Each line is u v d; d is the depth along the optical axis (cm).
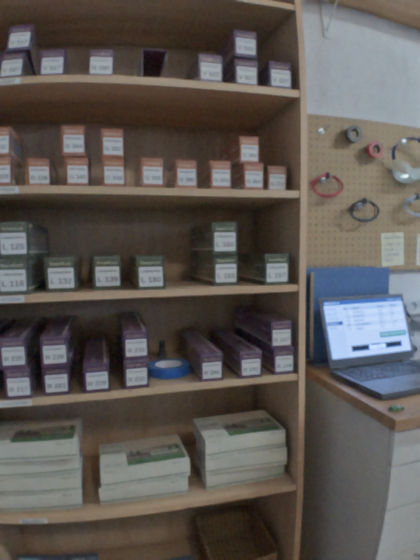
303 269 113.2
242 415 133.5
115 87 99.4
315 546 137.0
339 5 146.1
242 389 150.5
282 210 122.3
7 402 98.2
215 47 131.8
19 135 123.4
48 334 101.0
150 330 139.9
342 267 145.2
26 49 90.0
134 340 104.8
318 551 134.7
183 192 103.3
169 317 141.0
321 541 132.8
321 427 132.0
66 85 95.9
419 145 158.7
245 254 127.5
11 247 96.9
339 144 150.1
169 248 138.5
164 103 112.1
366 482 108.5
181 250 139.5
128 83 97.3
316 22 145.1
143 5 102.2
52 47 122.2
